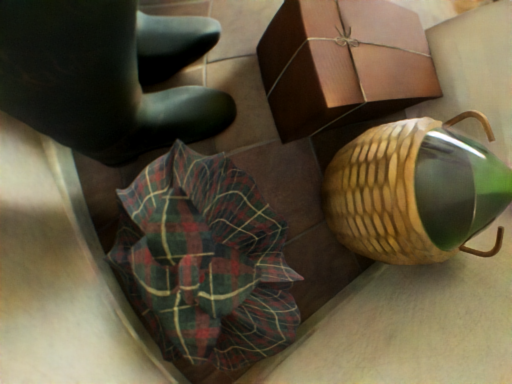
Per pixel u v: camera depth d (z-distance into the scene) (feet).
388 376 0.846
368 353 0.994
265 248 0.783
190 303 0.340
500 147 1.801
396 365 0.900
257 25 0.739
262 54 0.810
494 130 1.755
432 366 0.862
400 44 1.129
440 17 2.846
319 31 0.656
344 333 1.161
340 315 1.329
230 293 0.490
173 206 0.305
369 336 1.110
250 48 0.776
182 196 0.331
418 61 1.302
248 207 0.729
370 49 0.930
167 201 0.288
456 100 1.781
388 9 0.992
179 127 0.448
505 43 1.330
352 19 0.788
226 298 0.469
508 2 1.116
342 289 1.574
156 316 0.275
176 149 0.374
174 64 0.315
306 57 0.680
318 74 0.709
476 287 1.312
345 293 1.502
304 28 0.596
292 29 0.633
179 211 0.327
